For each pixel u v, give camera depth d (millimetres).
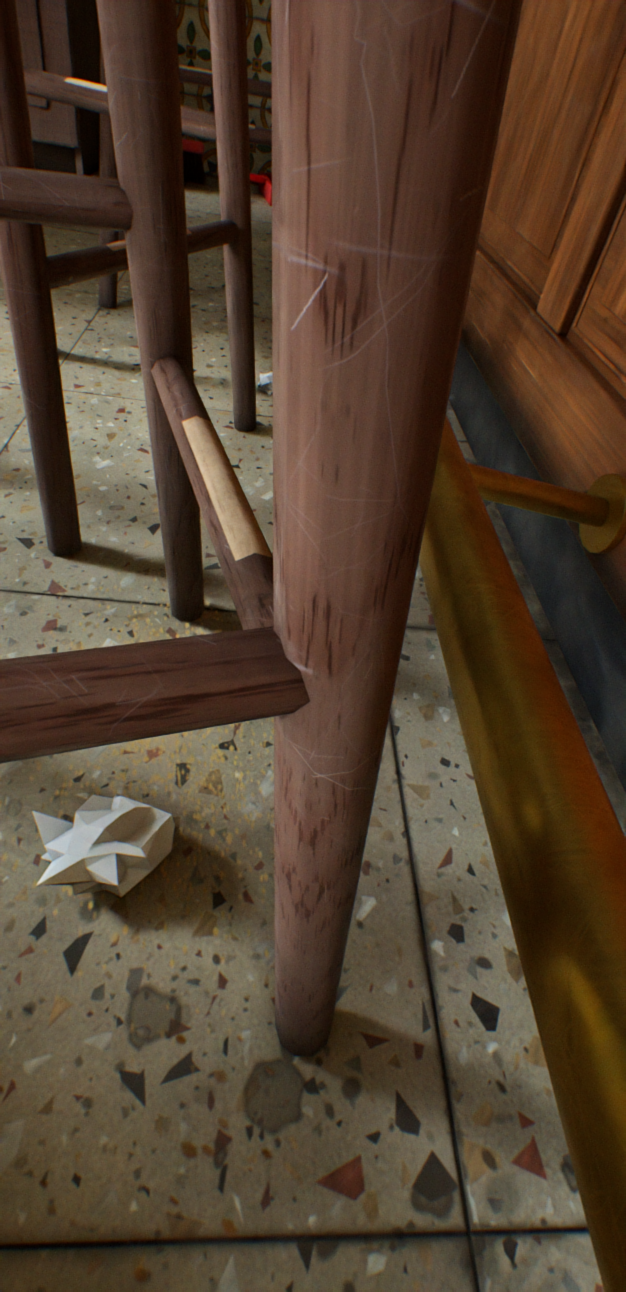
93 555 581
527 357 632
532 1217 286
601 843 194
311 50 76
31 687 127
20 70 380
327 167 82
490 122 82
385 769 454
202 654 139
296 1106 303
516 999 353
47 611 520
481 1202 287
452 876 401
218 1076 306
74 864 344
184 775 426
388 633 136
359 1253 269
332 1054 321
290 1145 292
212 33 540
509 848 206
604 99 547
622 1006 162
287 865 203
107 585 554
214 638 145
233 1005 330
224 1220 270
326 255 89
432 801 440
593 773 218
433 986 352
